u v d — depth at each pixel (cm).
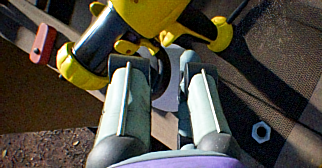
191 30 29.1
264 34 36.8
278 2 36.1
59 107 105.2
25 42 52.5
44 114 102.3
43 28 41.3
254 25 37.3
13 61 86.0
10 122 95.4
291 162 35.7
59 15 45.5
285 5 35.8
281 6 35.9
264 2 36.7
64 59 22.8
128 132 7.6
